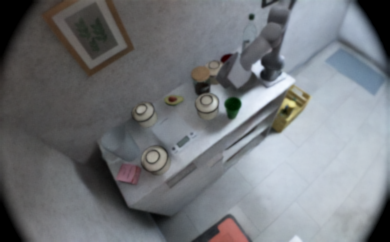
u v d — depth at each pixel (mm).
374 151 1516
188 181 1048
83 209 748
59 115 740
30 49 509
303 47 1834
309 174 1530
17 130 634
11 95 554
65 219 600
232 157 1596
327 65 2096
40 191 570
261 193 1519
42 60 559
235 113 854
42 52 542
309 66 2123
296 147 1667
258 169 1622
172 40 841
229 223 1009
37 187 567
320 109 1820
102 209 900
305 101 1736
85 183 915
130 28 683
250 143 1649
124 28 651
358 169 1471
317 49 2153
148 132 957
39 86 608
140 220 1278
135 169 801
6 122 587
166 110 1011
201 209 1526
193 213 1519
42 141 764
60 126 778
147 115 898
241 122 909
